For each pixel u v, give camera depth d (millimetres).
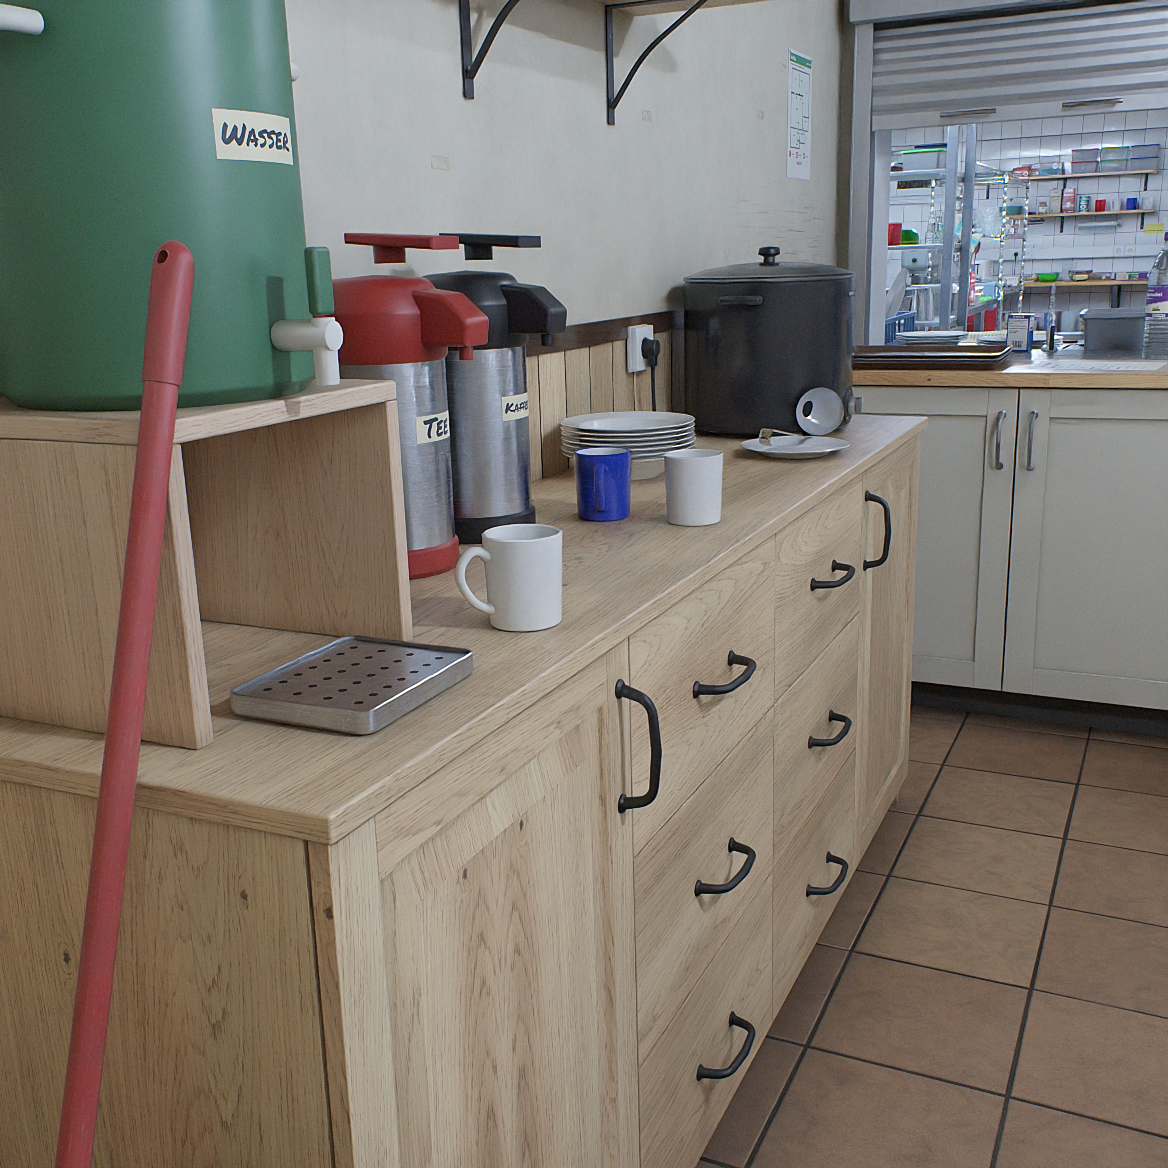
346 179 1554
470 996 1070
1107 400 3039
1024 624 3248
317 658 1117
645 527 1692
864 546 2284
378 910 928
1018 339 3621
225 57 946
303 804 863
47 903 1004
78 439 939
